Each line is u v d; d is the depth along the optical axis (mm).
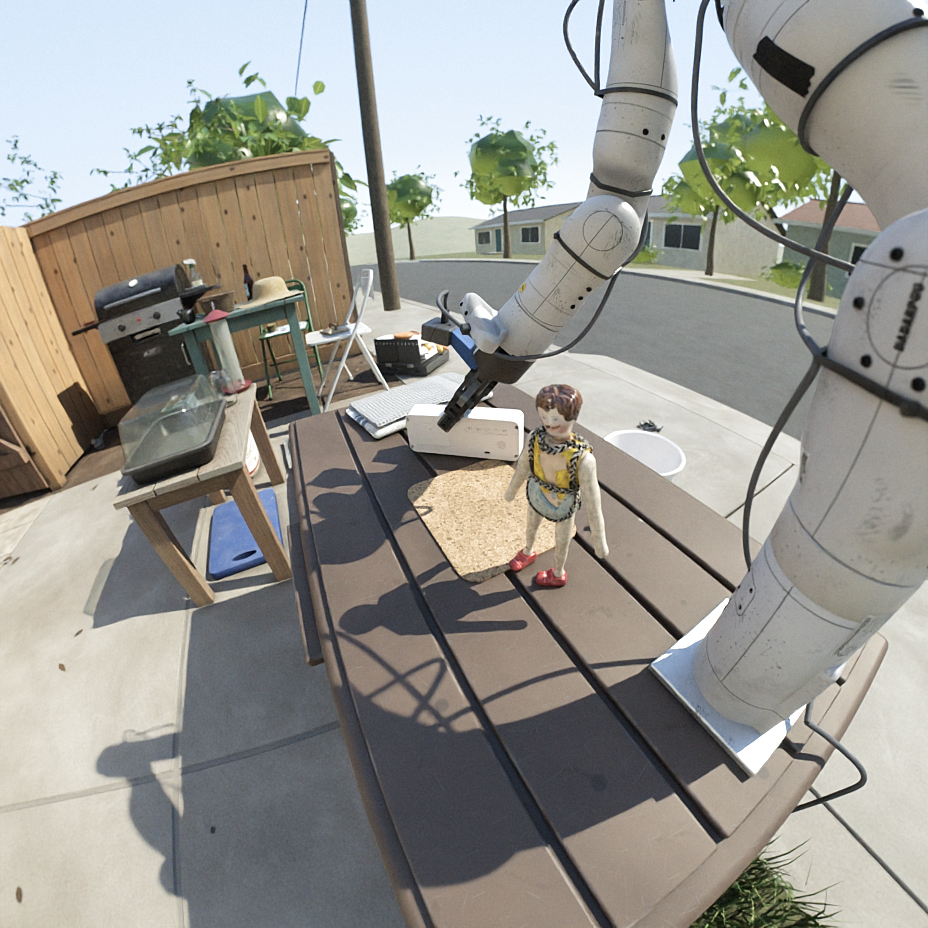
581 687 266
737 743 195
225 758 633
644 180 276
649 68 194
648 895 136
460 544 413
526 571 376
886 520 103
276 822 529
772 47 101
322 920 387
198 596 978
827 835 368
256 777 603
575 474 271
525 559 374
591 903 142
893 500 99
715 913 317
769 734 193
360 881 449
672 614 309
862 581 119
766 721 190
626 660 279
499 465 541
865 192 116
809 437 148
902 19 55
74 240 1723
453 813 195
